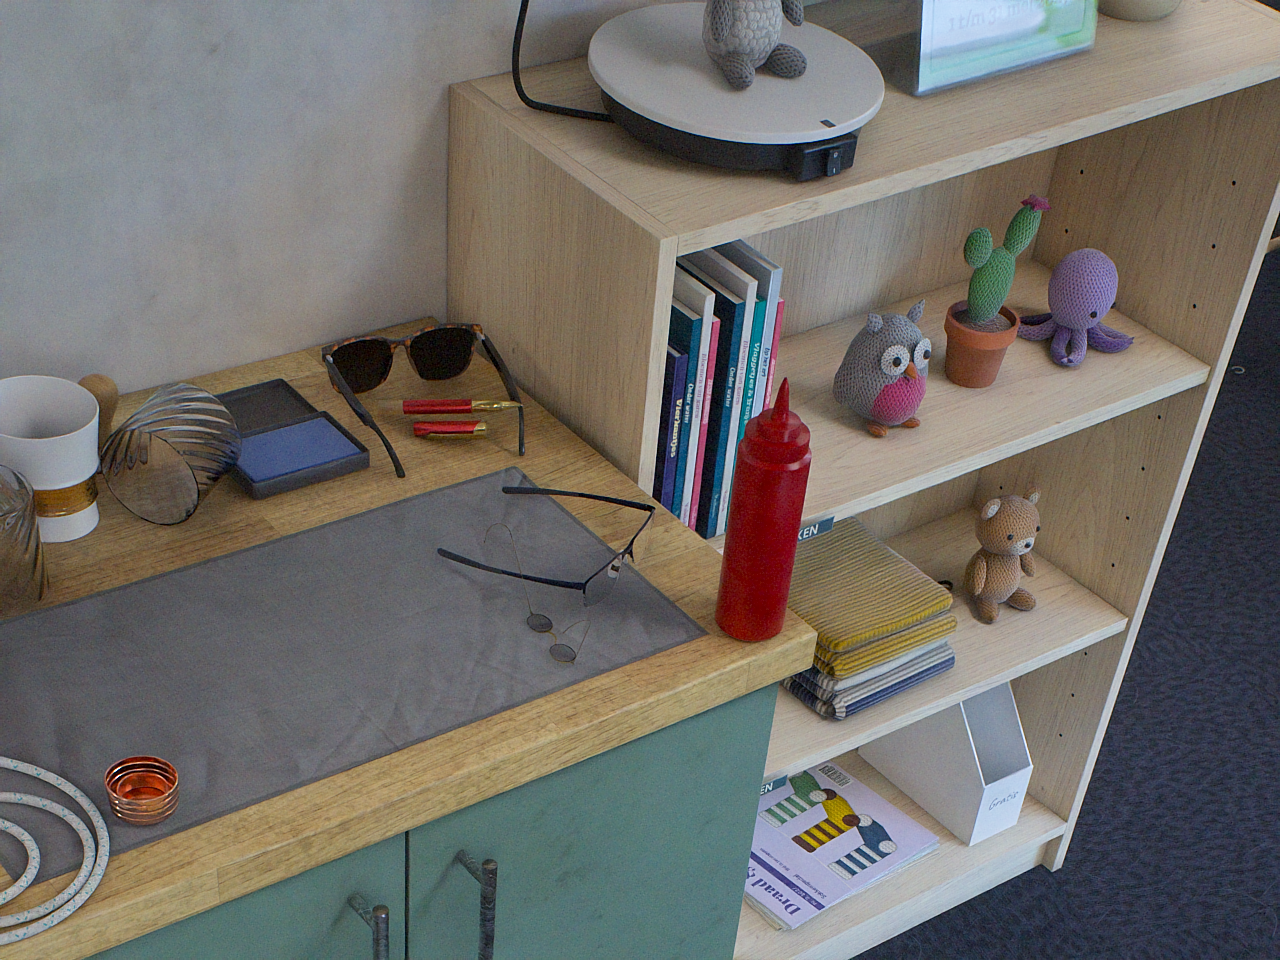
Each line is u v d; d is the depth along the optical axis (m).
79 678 1.480
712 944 1.823
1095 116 1.841
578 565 1.640
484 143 1.758
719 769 1.661
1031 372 2.173
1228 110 2.088
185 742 1.441
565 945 1.682
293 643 1.532
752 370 1.795
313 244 1.783
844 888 2.513
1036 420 2.105
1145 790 2.863
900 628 2.234
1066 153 2.266
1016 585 2.414
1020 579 2.475
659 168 1.697
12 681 1.470
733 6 1.688
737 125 1.664
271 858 1.381
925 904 2.604
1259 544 3.334
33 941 1.297
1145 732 2.957
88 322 1.700
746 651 1.581
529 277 1.778
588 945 1.702
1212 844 2.792
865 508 1.991
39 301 1.664
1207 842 2.794
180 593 1.564
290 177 1.732
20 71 1.550
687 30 1.783
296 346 1.835
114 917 1.326
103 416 1.637
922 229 2.215
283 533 1.634
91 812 1.372
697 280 1.764
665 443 1.787
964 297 2.278
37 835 1.360
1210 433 3.570
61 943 1.312
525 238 1.761
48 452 1.531
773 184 1.695
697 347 1.737
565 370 1.786
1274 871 2.762
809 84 1.734
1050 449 2.440
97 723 1.446
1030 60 1.894
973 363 2.116
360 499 1.679
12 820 1.368
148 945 1.379
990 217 2.272
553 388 1.813
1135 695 3.019
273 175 1.721
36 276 1.650
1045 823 2.656
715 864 1.745
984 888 2.677
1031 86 1.871
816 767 2.676
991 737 2.620
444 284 1.893
